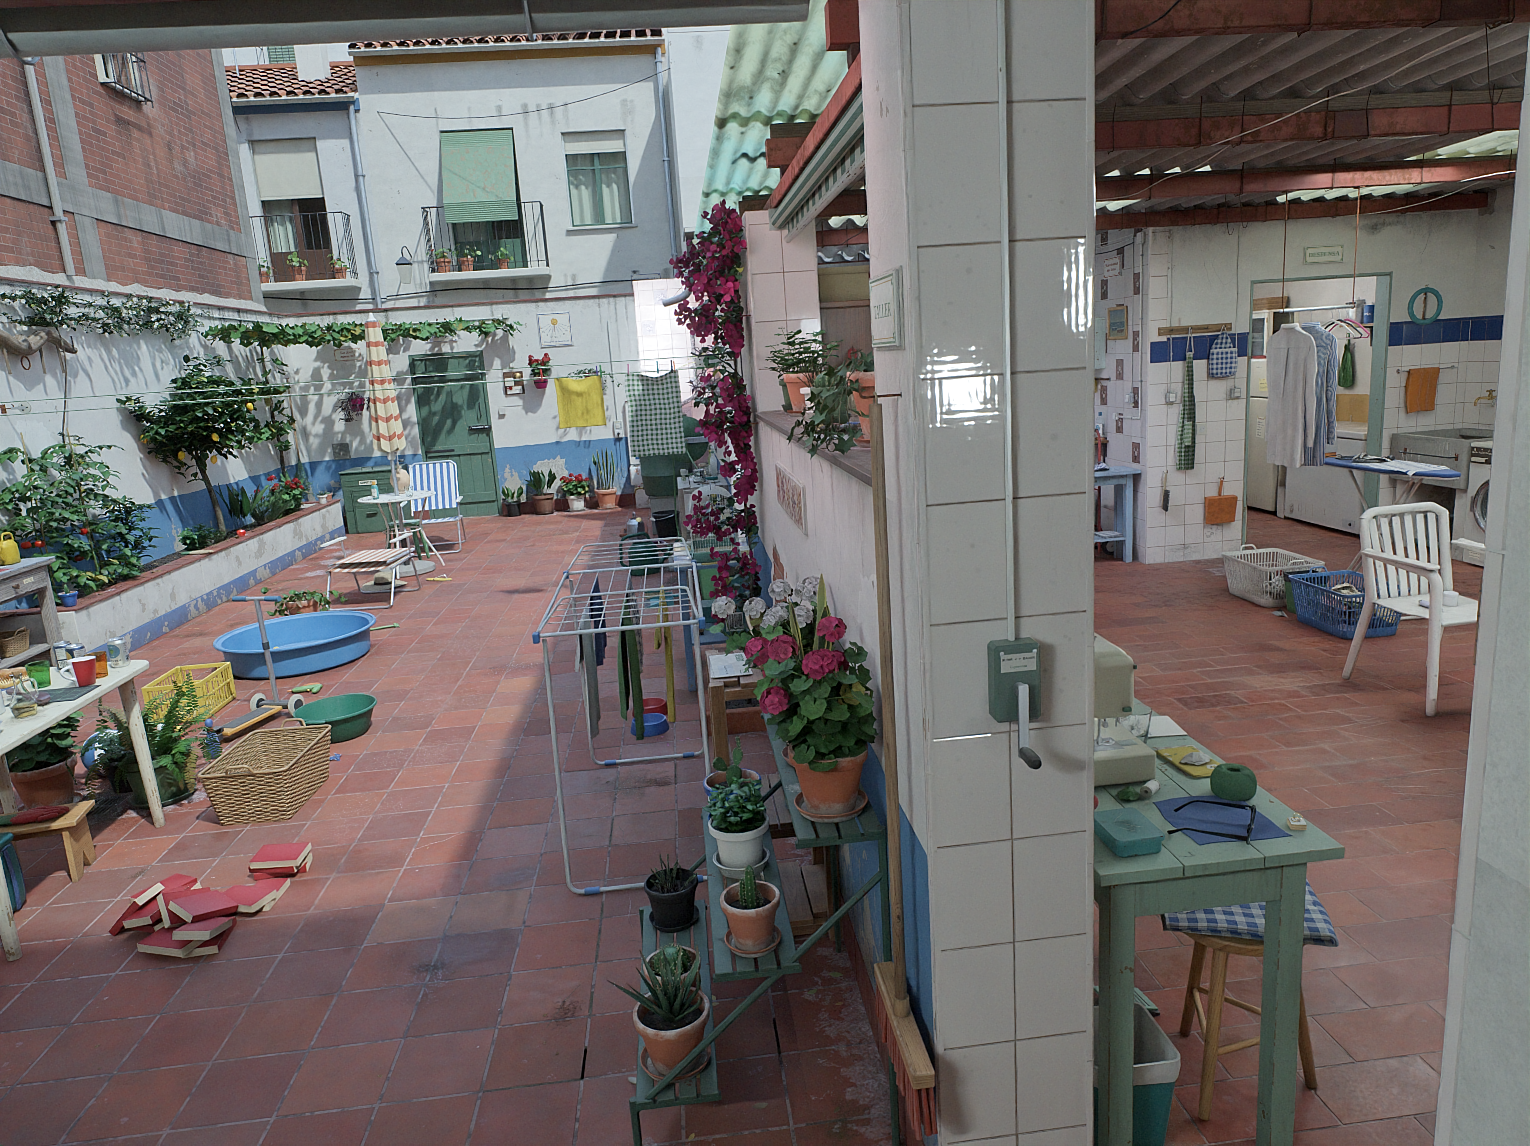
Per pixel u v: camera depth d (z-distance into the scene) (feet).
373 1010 9.346
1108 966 6.431
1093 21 4.964
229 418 30.219
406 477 30.508
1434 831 11.278
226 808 13.450
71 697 11.868
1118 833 6.320
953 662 5.577
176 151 31.797
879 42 5.334
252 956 10.375
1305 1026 7.524
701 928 9.022
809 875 10.719
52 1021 9.508
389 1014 9.272
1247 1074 7.812
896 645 6.235
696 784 13.861
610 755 15.107
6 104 23.526
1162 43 10.829
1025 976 6.031
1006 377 5.226
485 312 40.097
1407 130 13.410
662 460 33.697
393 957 10.185
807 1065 8.238
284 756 14.947
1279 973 6.558
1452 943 1.735
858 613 7.505
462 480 41.441
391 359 40.098
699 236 15.397
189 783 14.208
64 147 25.669
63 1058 8.958
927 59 4.926
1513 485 1.533
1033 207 5.122
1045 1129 6.270
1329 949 9.294
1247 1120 7.361
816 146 9.987
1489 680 1.607
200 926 10.439
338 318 39.589
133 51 5.300
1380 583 15.683
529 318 40.312
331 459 40.641
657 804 13.314
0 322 22.155
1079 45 4.985
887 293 5.462
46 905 11.721
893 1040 6.403
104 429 26.139
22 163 23.936
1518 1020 1.611
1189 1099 7.600
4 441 22.191
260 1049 8.899
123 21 5.125
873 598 6.838
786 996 9.144
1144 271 23.918
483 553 33.050
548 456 41.485
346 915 11.052
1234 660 17.494
